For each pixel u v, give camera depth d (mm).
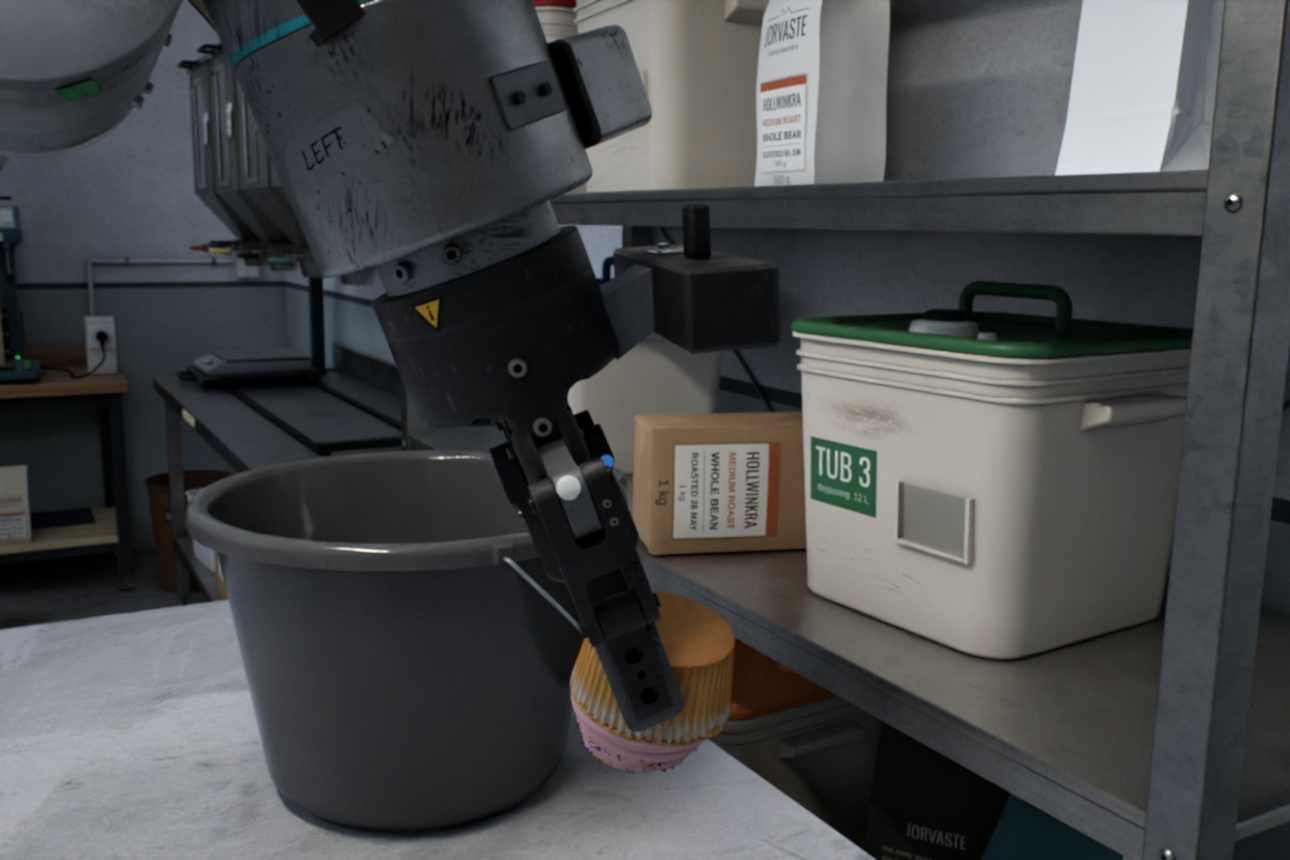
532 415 380
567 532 360
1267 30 607
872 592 1049
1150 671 940
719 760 1023
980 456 927
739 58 1319
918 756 1167
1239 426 637
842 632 1020
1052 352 890
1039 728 829
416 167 347
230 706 1120
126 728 1068
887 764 1175
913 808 1150
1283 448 1097
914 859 1151
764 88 1149
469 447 1830
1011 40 1348
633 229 2071
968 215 806
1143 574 1033
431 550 788
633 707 400
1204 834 679
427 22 340
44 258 4286
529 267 373
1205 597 662
